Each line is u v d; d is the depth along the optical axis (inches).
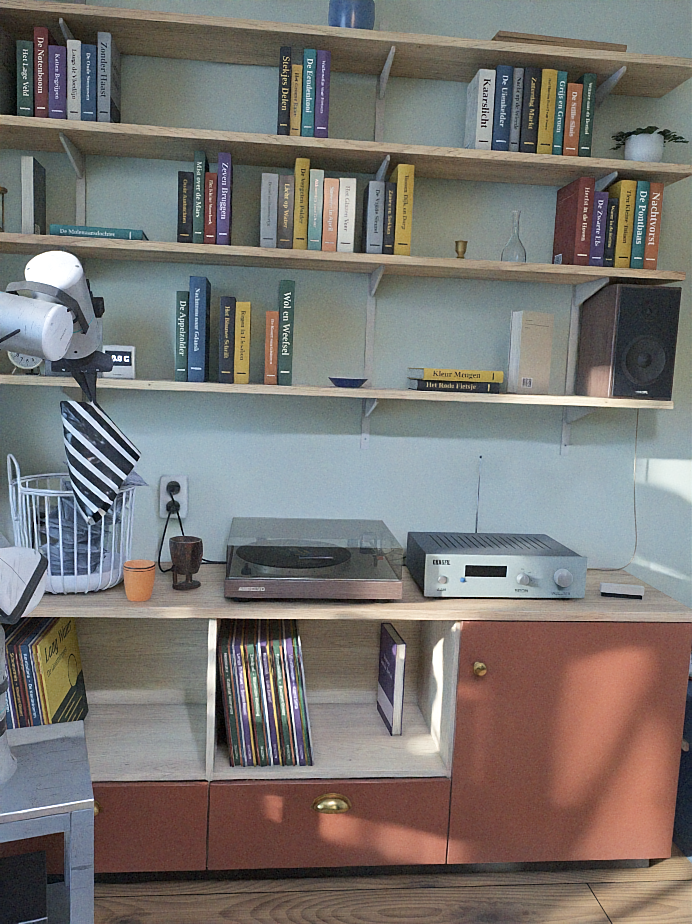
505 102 76.06
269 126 82.55
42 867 58.99
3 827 49.87
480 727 75.10
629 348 79.42
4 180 80.61
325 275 85.10
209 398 85.52
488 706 74.91
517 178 83.06
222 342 76.17
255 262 79.74
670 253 88.66
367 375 86.47
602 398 80.25
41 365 78.33
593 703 75.98
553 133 77.27
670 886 79.13
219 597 74.17
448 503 89.75
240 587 71.85
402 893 76.38
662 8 85.11
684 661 76.39
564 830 77.41
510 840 76.95
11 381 74.14
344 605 73.31
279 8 81.17
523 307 87.74
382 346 86.70
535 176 81.91
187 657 87.75
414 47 74.97
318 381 86.48
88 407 65.10
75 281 53.59
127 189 81.92
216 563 86.31
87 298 55.84
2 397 83.31
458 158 76.23
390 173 83.20
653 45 85.51
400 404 87.73
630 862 81.68
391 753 78.89
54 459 84.68
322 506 88.31
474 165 78.56
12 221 81.19
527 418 89.42
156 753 76.92
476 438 89.11
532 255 87.10
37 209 77.16
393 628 86.51
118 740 79.21
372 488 88.63
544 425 89.73
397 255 76.30
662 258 88.64
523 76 76.34
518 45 74.92
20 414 83.72
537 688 75.19
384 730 83.83
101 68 72.12
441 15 82.88
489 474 89.81
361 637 89.51
